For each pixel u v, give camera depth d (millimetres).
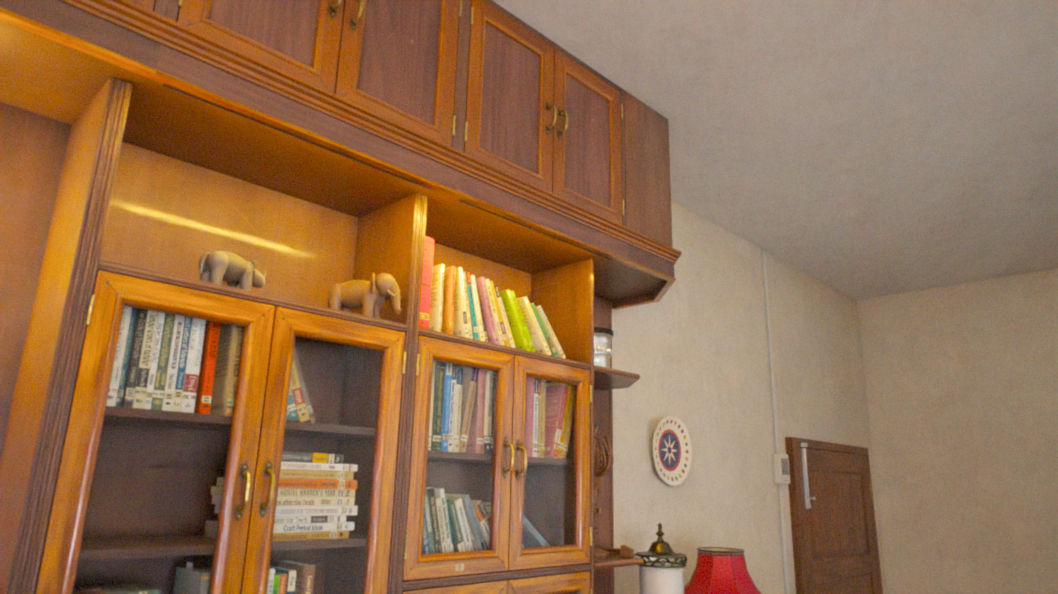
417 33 1630
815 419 3825
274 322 1374
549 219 1848
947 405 4132
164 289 1235
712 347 3138
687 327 3011
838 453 3881
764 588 3113
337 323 1474
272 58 1333
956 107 2301
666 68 2124
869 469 4181
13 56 1175
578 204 1956
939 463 4101
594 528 2106
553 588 1802
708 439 2981
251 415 1309
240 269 1396
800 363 3805
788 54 2042
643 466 2613
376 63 1525
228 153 1509
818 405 3886
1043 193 2939
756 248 3646
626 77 2175
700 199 3080
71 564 1068
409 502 1529
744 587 2318
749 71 2129
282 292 1670
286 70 1350
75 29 1087
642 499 2575
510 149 1799
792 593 3295
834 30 1931
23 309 1291
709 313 3171
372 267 1761
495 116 1778
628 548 2085
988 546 3854
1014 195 2965
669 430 2743
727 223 3351
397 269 1678
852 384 4319
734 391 3217
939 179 2830
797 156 2663
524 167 1827
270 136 1430
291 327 1395
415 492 1545
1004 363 3975
